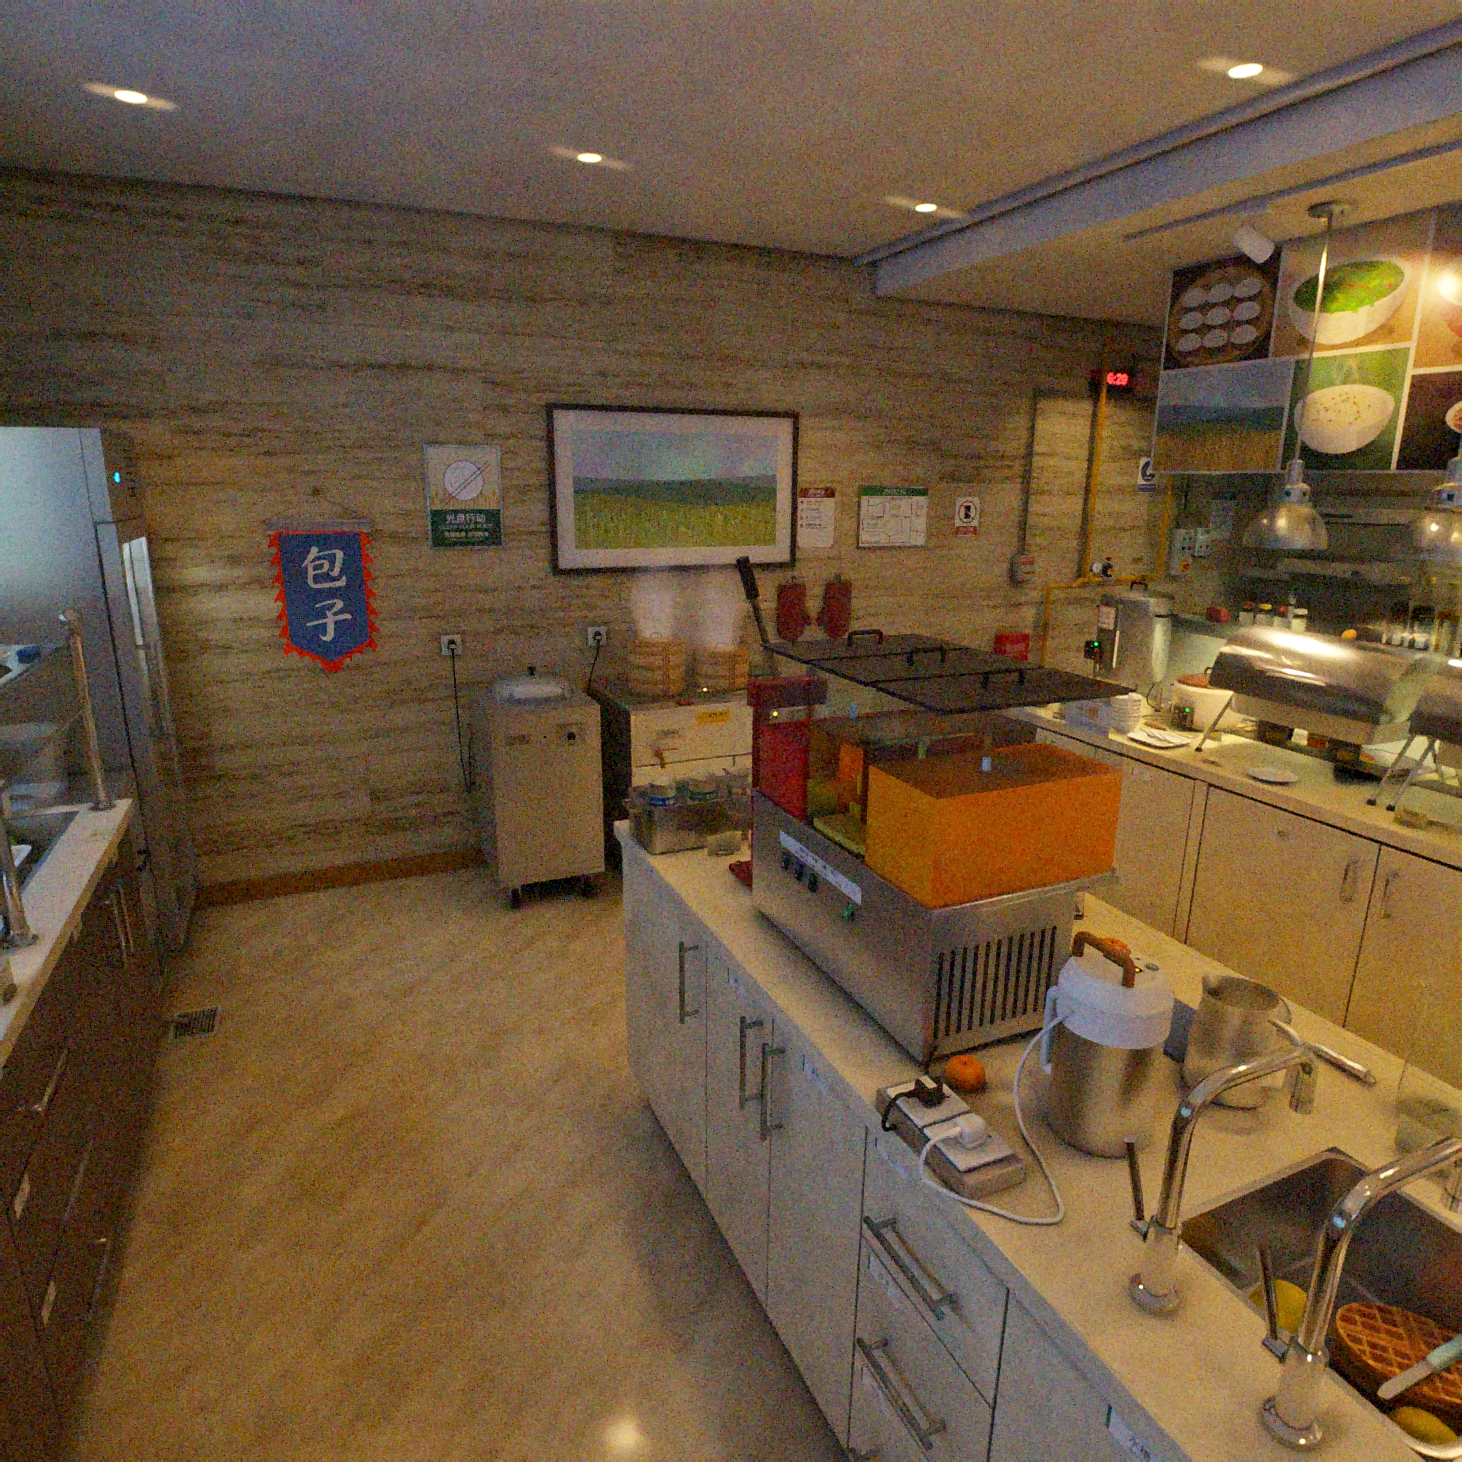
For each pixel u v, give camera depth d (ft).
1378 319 10.443
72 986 6.466
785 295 14.481
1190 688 12.024
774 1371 6.276
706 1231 7.479
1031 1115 4.406
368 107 8.842
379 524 12.909
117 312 11.142
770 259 14.250
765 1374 6.254
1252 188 9.344
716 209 12.191
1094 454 17.451
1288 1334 3.236
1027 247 11.876
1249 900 10.215
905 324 15.429
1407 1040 8.757
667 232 13.335
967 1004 4.765
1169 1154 3.234
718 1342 6.492
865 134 9.501
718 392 14.418
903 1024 4.834
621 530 14.277
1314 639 10.219
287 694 12.945
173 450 11.717
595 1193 7.875
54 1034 5.972
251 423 11.996
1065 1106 4.187
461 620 13.668
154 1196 7.750
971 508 16.814
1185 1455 2.835
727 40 7.480
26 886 6.776
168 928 10.751
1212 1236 3.879
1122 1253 3.599
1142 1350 3.184
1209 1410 2.967
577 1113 8.886
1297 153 8.529
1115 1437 3.206
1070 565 18.066
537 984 11.182
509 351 13.057
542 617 14.142
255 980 11.188
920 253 13.853
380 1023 10.332
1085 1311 3.341
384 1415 5.933
